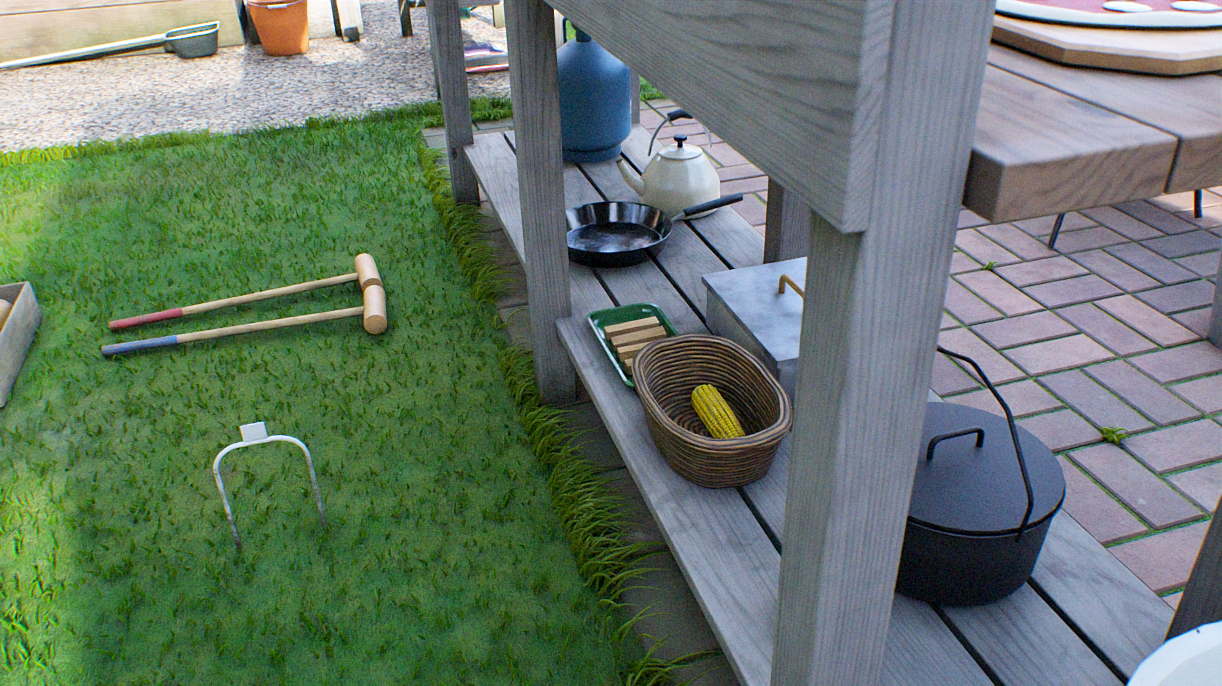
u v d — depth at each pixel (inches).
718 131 28.49
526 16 59.00
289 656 53.88
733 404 59.28
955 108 21.81
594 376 63.49
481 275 93.08
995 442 45.92
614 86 94.58
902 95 21.21
